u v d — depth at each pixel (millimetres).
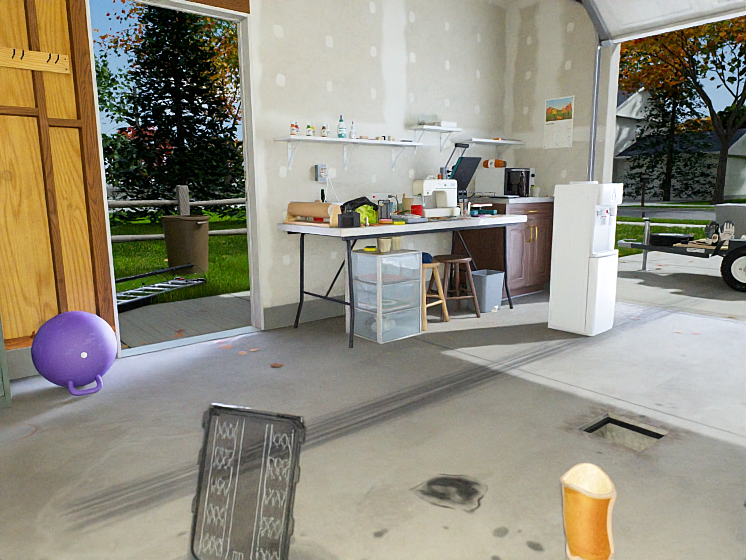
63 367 2522
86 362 2562
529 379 2727
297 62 3637
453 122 4456
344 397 2520
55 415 2356
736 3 3557
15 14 2700
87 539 1517
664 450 1985
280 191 3679
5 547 1487
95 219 2971
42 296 2931
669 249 5609
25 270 2866
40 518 1617
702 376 2741
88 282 3068
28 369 2855
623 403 2415
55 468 1907
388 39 4102
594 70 4333
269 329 3750
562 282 3587
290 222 3528
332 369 2911
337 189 3978
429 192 3948
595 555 1243
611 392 2544
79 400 2522
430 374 2816
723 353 3108
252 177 3570
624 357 3056
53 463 1942
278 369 2921
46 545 1493
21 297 2870
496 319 3957
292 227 3477
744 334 3492
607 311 3564
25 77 2759
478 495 1710
